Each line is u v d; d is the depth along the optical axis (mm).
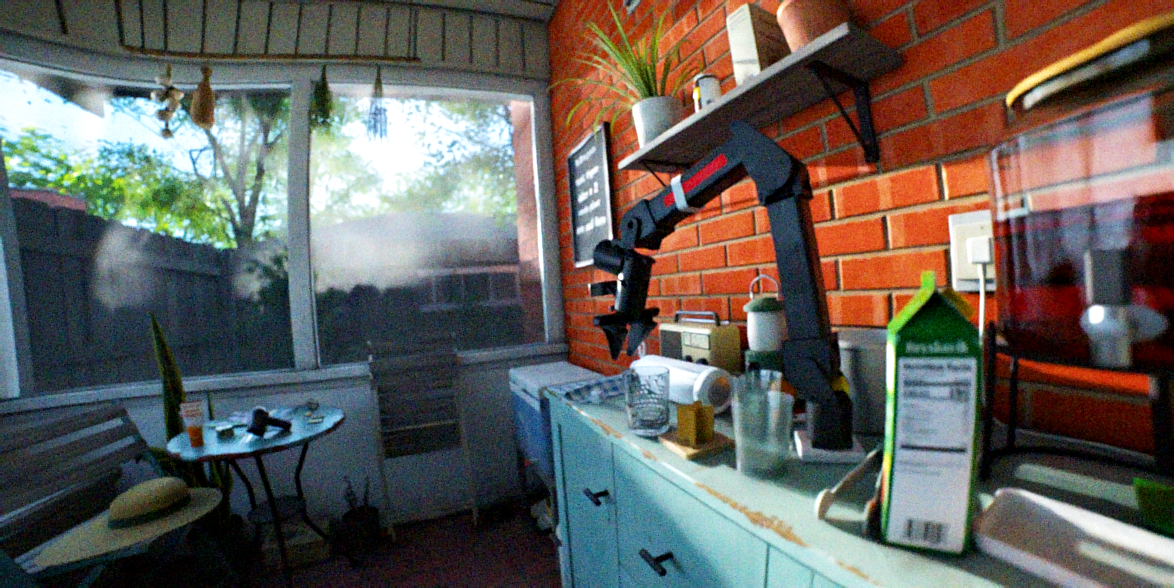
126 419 1113
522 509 1919
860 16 589
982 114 448
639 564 611
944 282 530
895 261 605
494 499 1970
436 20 1842
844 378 483
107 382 1309
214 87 1477
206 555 1237
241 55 1193
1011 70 412
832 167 701
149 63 1337
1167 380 306
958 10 453
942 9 470
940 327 255
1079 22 365
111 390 1270
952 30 463
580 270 1908
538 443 1489
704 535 452
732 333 889
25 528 937
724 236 1002
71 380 1263
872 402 501
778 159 469
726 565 414
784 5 579
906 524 266
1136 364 231
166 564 1327
